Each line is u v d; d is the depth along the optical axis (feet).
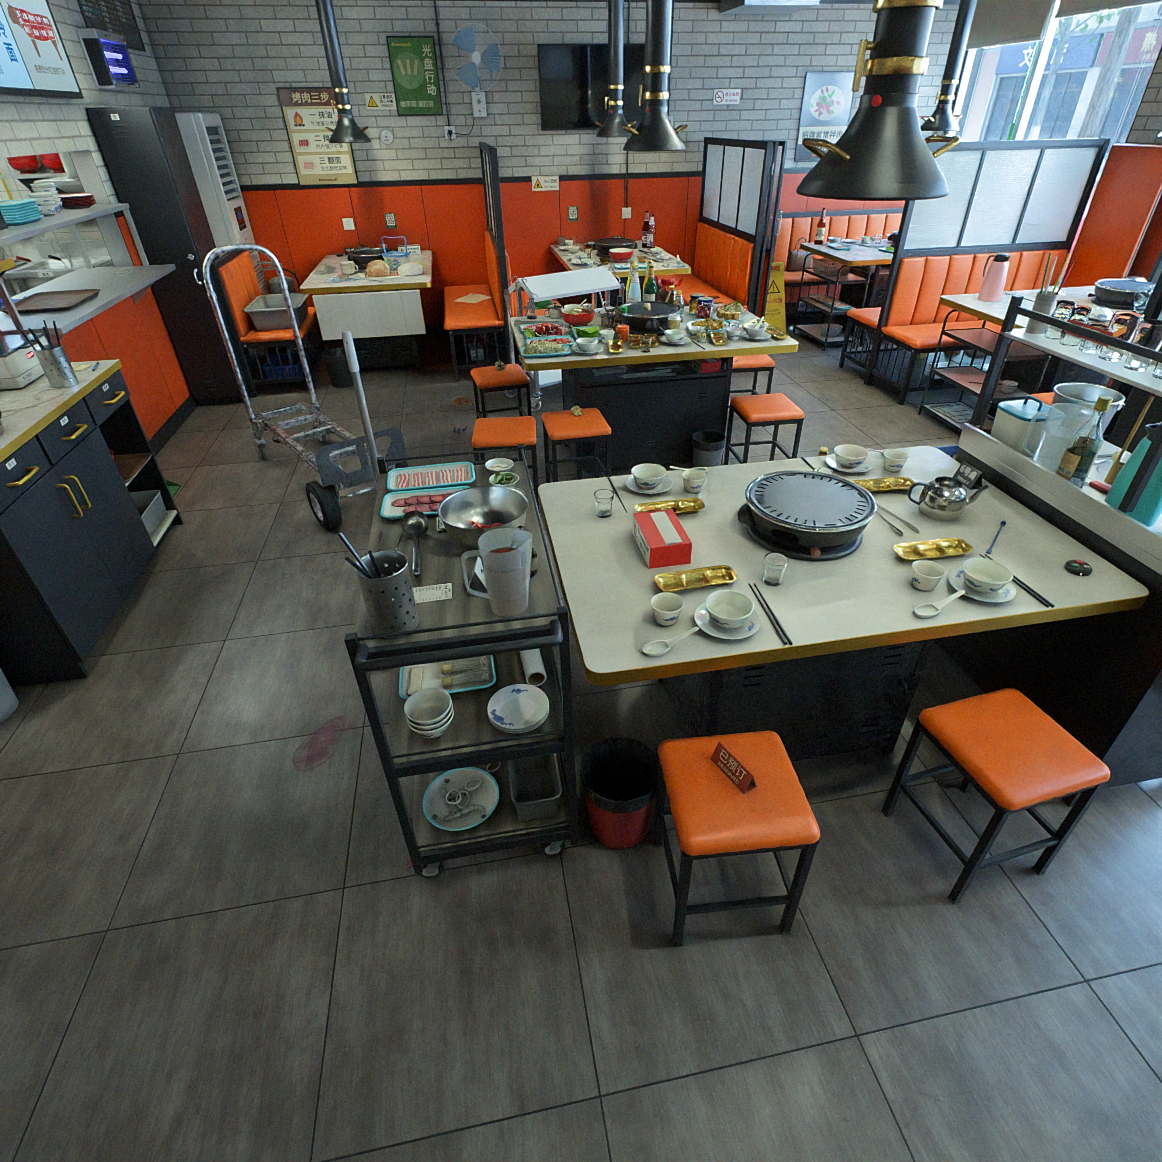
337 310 15.620
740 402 11.774
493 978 5.324
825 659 6.035
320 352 18.233
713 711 6.143
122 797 6.804
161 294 14.521
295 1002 5.201
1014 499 6.683
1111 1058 4.817
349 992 5.255
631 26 17.520
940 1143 4.436
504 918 5.721
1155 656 5.433
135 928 5.697
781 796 4.975
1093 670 6.022
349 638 4.203
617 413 11.975
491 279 18.017
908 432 14.185
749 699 6.152
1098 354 5.945
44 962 5.476
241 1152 4.450
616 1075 4.776
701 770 5.176
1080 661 6.147
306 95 17.064
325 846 6.312
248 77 16.669
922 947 5.474
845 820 6.462
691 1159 4.387
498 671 5.824
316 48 16.599
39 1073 4.836
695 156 19.516
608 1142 4.468
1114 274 14.643
